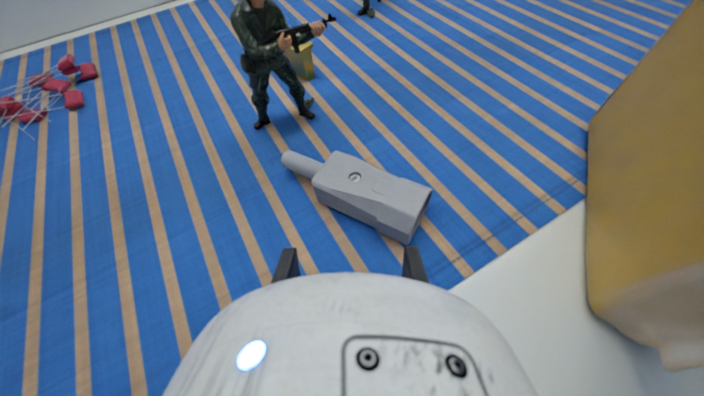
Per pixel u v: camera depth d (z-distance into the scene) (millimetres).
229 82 230
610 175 131
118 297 139
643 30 228
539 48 225
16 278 149
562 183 156
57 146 203
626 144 127
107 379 120
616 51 216
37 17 284
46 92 242
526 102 193
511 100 195
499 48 229
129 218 165
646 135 116
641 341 102
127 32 291
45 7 282
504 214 149
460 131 183
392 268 137
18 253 157
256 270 142
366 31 258
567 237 141
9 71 265
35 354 128
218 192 170
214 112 211
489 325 57
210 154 188
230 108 212
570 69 208
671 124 104
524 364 113
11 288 146
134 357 124
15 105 221
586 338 117
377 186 138
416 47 238
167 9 313
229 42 265
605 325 119
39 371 124
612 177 129
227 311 59
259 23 144
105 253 153
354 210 142
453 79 212
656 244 94
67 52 277
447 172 166
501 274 133
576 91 195
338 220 154
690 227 84
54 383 121
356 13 277
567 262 134
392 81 216
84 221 166
